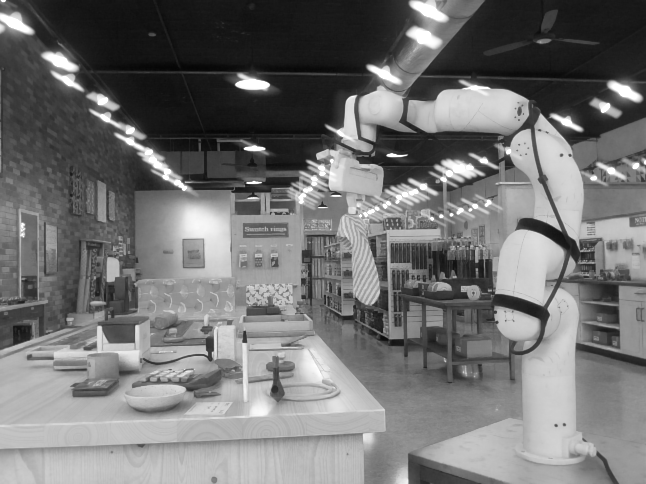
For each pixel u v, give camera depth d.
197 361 1.591
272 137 13.409
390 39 7.921
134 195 13.612
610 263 7.568
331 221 24.721
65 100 8.631
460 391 5.282
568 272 1.053
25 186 7.063
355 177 1.311
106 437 0.974
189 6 6.760
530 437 1.063
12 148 6.681
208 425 0.994
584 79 9.509
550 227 1.004
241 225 5.155
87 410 1.055
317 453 1.041
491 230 20.860
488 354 5.765
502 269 1.035
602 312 7.443
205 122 12.319
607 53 8.538
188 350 1.803
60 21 7.045
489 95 1.116
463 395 5.121
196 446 1.018
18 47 6.859
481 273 7.113
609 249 7.511
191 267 13.682
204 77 9.363
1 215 6.364
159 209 13.666
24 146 7.042
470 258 7.104
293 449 1.037
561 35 7.835
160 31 7.464
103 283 9.036
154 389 1.120
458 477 1.028
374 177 1.398
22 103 6.984
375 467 3.359
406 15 7.146
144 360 1.523
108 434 0.975
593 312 7.429
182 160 13.646
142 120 12.008
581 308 7.412
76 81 9.184
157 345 1.907
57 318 8.147
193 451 1.017
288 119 12.231
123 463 1.003
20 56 6.921
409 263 8.318
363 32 7.662
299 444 1.038
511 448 1.124
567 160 1.017
